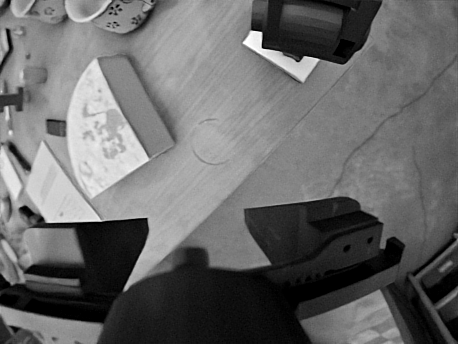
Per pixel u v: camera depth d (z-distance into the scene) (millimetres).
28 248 58
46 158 345
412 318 897
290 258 88
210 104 262
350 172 1027
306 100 240
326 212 76
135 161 220
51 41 270
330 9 92
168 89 265
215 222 1270
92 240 72
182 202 316
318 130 996
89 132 220
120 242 94
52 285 54
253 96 250
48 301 51
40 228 58
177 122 278
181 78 258
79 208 364
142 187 321
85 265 63
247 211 138
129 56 259
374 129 935
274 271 60
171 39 243
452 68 719
